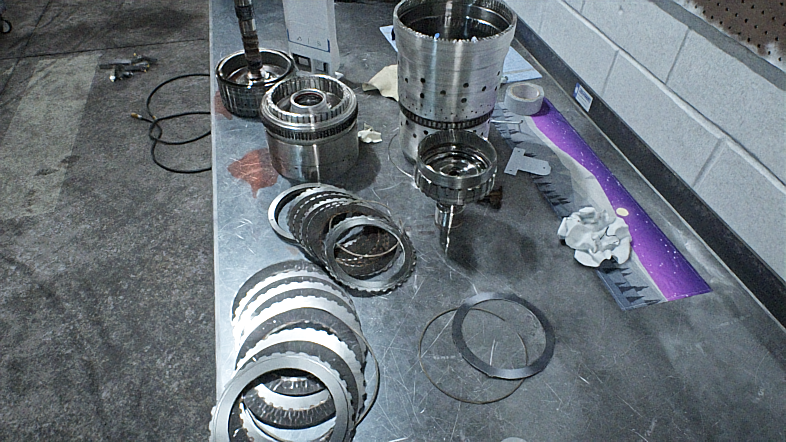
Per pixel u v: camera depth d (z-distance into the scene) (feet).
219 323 3.342
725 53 3.474
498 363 3.155
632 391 3.033
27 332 6.724
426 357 3.180
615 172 4.456
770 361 3.179
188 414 5.967
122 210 8.348
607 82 4.756
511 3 6.263
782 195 3.244
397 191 4.261
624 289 3.559
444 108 3.930
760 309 3.453
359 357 3.127
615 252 3.772
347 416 2.861
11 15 13.471
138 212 8.318
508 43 3.728
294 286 3.497
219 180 4.341
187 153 9.414
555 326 3.346
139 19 13.361
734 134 3.507
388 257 3.710
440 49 3.571
